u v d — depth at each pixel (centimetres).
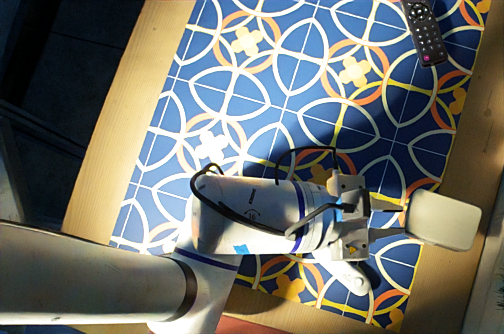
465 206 65.2
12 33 154.5
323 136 75.6
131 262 46.1
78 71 171.1
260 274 73.3
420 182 74.8
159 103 76.2
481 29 77.4
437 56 74.7
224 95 76.3
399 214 74.3
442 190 74.8
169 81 76.6
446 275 73.4
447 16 77.6
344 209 49.0
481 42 77.3
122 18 173.2
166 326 58.0
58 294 36.0
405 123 75.8
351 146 75.4
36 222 75.2
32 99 170.0
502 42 77.3
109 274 42.0
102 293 41.0
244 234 49.6
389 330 72.5
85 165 75.3
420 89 76.4
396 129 75.7
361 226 59.6
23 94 170.3
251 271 73.4
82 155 104.0
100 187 75.0
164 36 77.6
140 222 74.2
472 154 75.4
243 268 73.4
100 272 40.8
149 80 76.8
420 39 75.0
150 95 76.5
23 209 72.6
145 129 75.9
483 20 77.6
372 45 77.1
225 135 75.6
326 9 77.8
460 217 65.0
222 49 77.1
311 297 73.0
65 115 169.3
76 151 100.8
